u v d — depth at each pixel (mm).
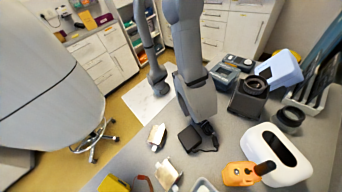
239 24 1264
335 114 301
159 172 268
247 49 1355
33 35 110
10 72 102
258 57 1639
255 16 1125
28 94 115
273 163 143
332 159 248
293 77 300
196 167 286
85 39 1375
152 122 390
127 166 318
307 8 1208
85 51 1424
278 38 1515
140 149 340
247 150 263
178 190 265
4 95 104
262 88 277
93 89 177
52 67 124
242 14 1190
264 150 225
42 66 117
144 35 434
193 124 357
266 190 238
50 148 156
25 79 110
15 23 101
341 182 207
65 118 149
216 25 1454
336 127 283
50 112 134
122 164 323
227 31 1400
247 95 287
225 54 544
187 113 326
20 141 126
